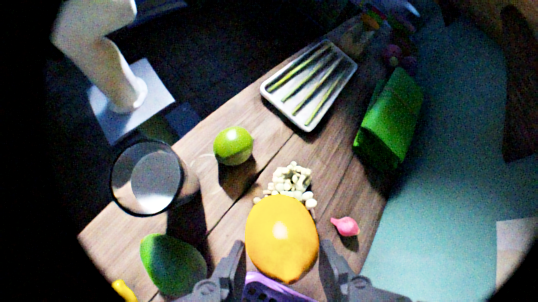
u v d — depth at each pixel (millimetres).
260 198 265
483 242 138
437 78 564
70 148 521
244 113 330
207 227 207
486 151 228
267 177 289
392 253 245
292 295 144
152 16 1029
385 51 641
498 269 97
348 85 512
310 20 2157
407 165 407
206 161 257
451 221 203
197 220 206
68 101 595
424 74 688
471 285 110
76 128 579
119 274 114
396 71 478
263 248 79
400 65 697
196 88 1081
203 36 1314
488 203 169
